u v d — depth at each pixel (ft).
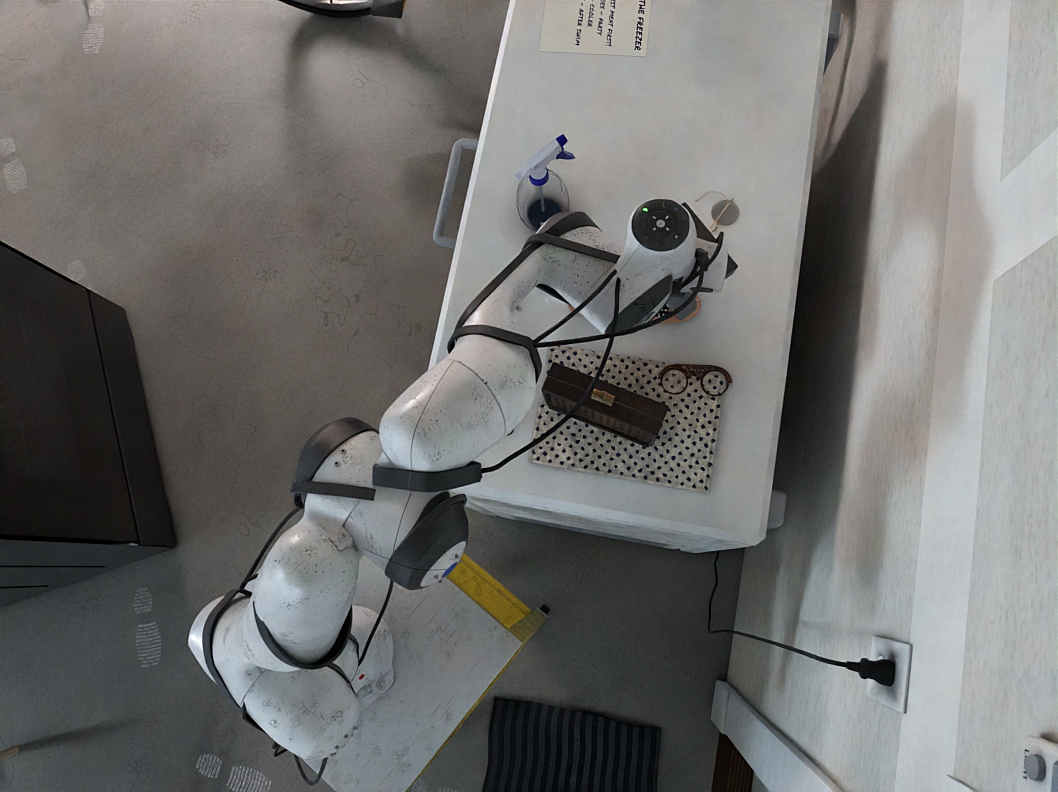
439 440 2.573
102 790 6.757
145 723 6.847
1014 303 2.581
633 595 6.727
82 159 8.112
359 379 7.344
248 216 7.802
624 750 6.454
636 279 3.059
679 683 6.546
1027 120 2.695
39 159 8.159
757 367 4.212
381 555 2.667
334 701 3.141
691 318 4.300
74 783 6.789
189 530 7.179
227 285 7.663
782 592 5.121
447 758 6.576
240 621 3.010
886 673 3.003
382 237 7.628
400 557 2.624
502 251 4.476
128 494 6.653
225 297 7.638
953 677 2.564
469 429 2.624
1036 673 2.094
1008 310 2.616
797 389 5.710
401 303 7.467
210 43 8.276
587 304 3.166
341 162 7.839
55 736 6.889
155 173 7.999
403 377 7.312
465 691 4.254
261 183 7.868
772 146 4.471
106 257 7.844
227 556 7.098
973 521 2.615
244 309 7.594
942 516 2.867
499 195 4.551
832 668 3.831
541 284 3.374
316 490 2.707
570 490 4.159
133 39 8.375
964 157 3.221
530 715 6.563
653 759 6.407
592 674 6.620
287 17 8.260
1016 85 2.827
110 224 7.920
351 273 7.577
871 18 5.268
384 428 2.625
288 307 7.559
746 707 5.339
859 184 4.886
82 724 6.891
